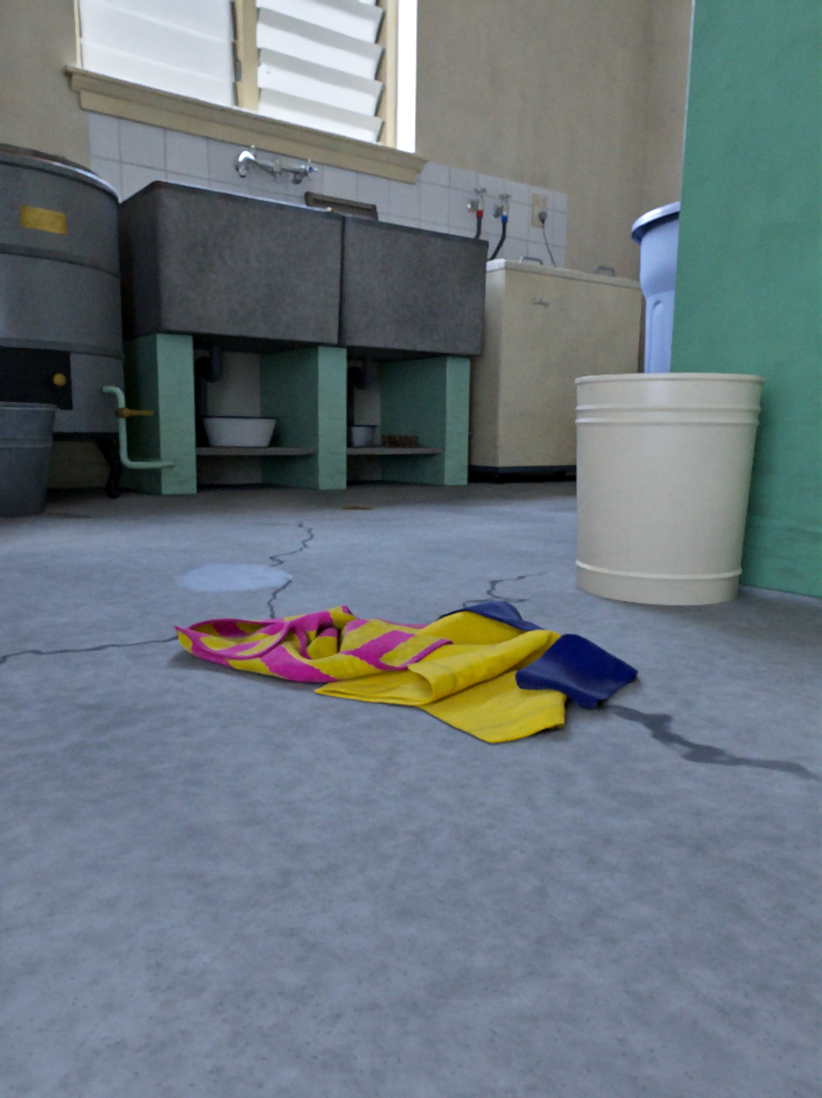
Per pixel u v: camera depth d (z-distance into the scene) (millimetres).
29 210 2088
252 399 3205
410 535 1669
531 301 3298
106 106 2780
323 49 3394
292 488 2967
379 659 705
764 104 1101
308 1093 265
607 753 544
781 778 510
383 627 751
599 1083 271
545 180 3905
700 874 398
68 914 360
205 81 3149
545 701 607
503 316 3228
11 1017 299
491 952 336
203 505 2263
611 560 1043
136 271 2588
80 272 2197
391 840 425
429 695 642
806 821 455
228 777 500
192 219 2448
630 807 467
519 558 1381
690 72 1185
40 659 749
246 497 2548
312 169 3110
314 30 3334
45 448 1957
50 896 373
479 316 3095
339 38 3397
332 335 2761
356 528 1777
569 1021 298
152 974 321
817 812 466
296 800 470
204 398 3013
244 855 409
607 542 1044
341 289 2796
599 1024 297
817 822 454
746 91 1120
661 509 1002
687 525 1002
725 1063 281
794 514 1103
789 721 612
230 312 2553
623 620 932
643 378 983
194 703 633
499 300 3237
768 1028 297
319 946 338
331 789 484
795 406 1092
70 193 2157
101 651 777
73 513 2008
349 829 436
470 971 324
